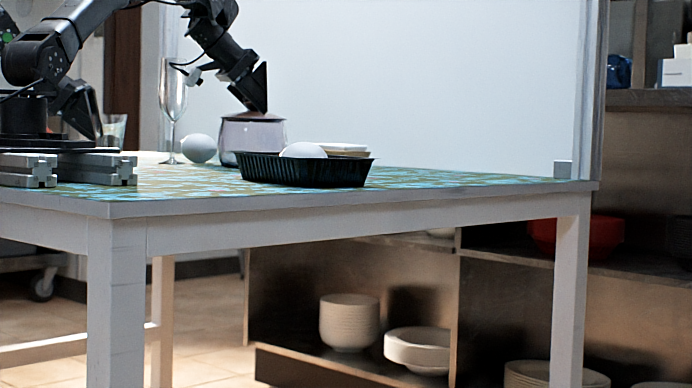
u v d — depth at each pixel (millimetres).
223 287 4541
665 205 2234
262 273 2862
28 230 1087
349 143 2187
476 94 1935
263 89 1744
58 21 1291
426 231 2483
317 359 2650
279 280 2917
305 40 2278
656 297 2257
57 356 2396
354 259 2960
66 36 1279
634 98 1913
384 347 2550
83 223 1004
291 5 2308
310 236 1191
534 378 2210
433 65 2010
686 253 1966
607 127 2334
